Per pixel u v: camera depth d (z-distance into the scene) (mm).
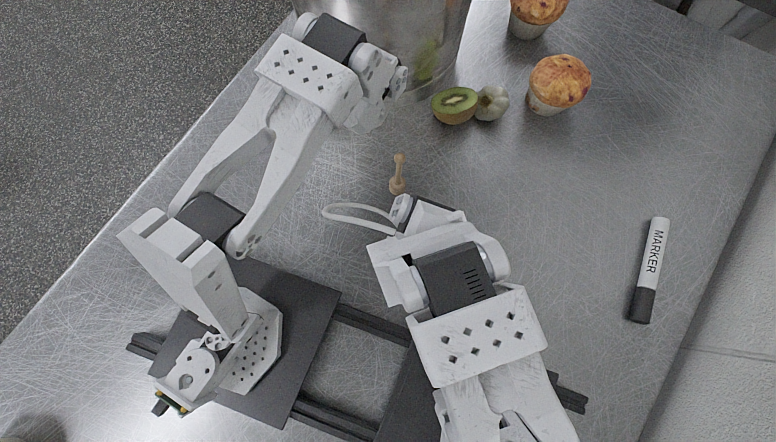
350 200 496
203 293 210
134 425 428
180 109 1512
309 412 412
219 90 1534
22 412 431
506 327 166
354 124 302
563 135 520
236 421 429
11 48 1580
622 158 512
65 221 1395
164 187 500
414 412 407
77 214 1402
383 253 205
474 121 525
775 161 519
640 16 570
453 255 174
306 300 436
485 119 507
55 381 439
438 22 390
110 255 477
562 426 172
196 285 197
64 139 1478
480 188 501
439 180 503
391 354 448
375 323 436
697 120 527
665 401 449
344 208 493
